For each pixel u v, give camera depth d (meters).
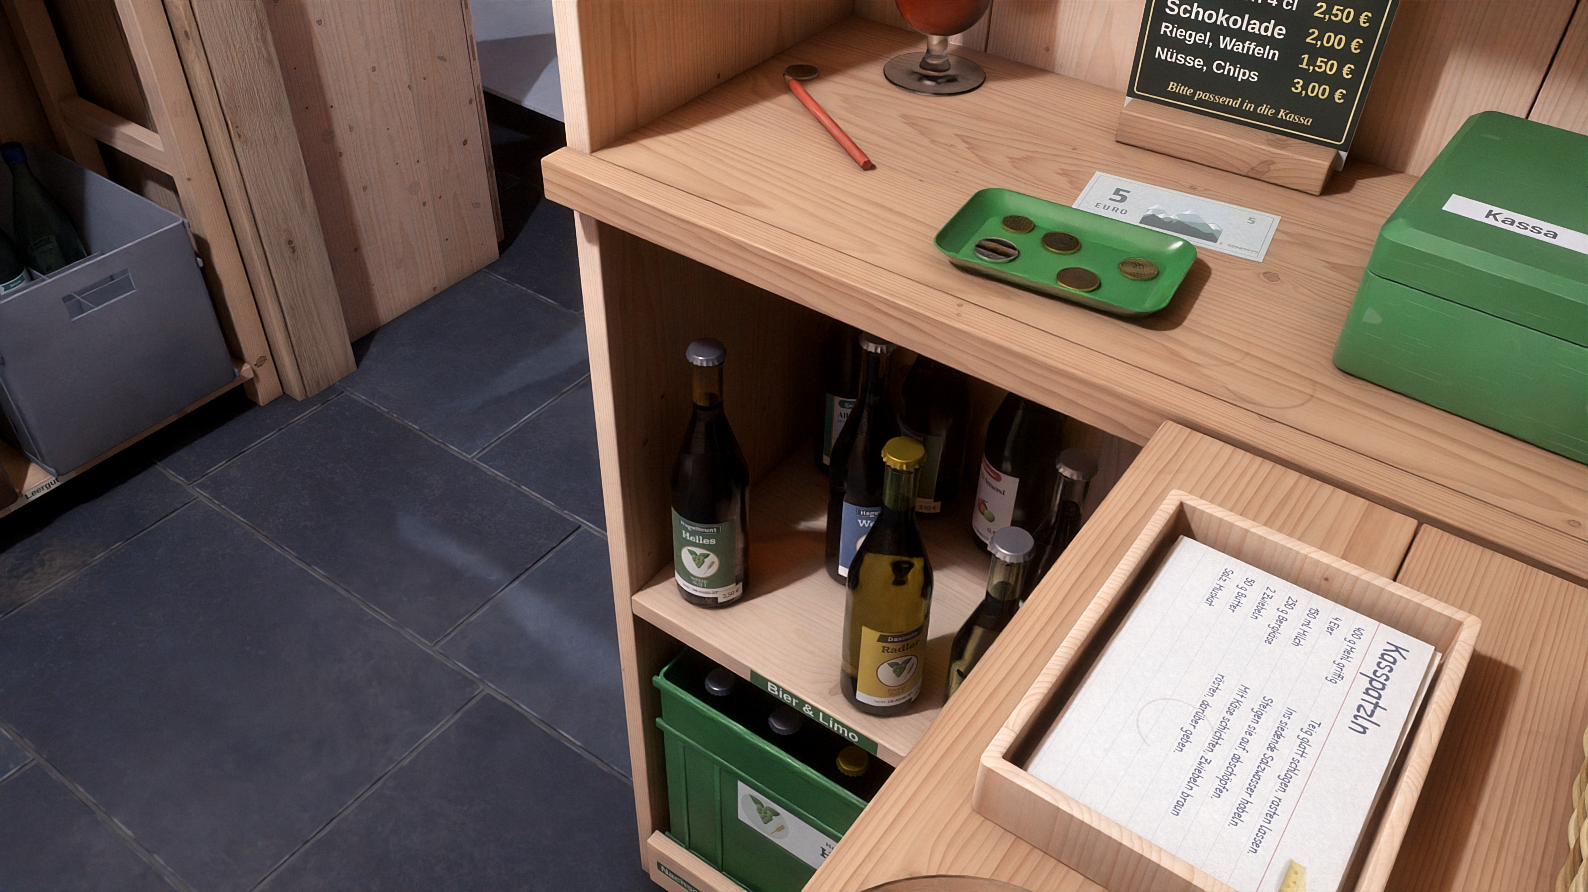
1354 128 0.785
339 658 1.630
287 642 1.649
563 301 2.286
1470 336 0.597
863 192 0.785
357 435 1.978
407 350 2.157
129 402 1.793
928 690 1.023
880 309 0.702
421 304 2.266
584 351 2.168
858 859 0.425
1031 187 0.796
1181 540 0.524
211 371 1.888
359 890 1.379
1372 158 0.833
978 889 0.401
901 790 0.447
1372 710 0.458
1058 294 0.688
